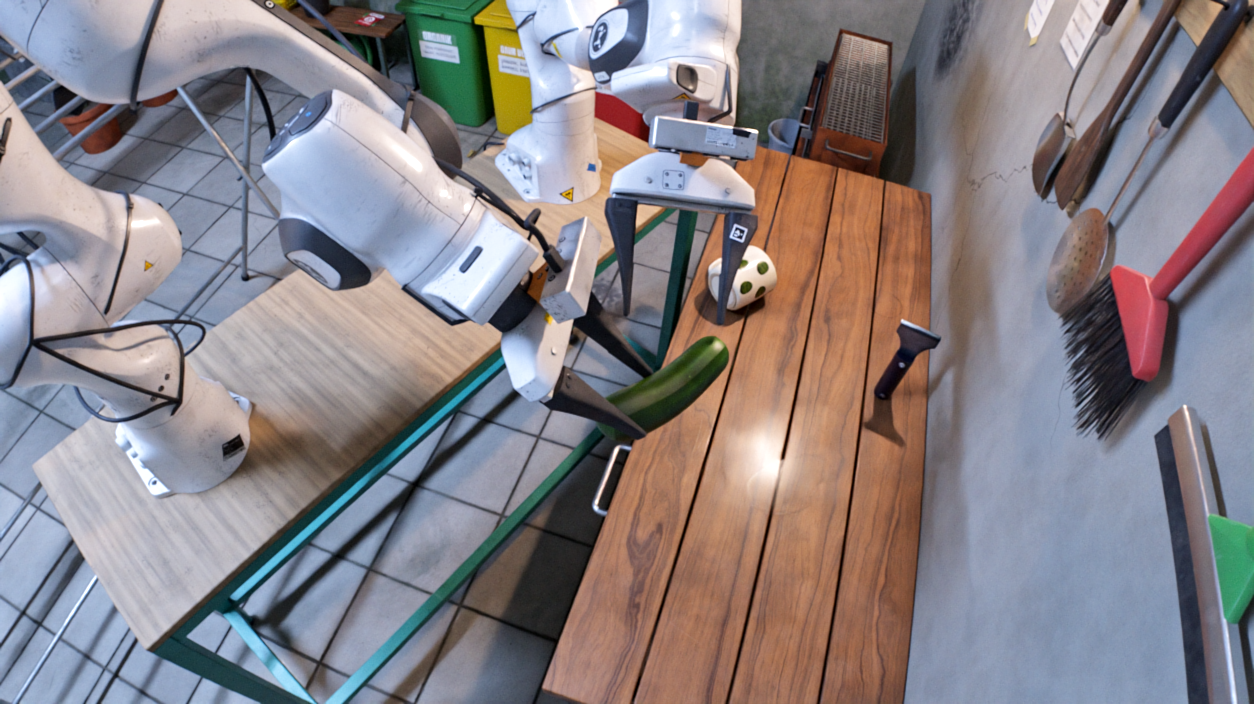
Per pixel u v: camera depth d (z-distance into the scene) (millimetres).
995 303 875
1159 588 396
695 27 579
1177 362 448
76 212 538
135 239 599
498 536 1489
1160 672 365
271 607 1457
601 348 2022
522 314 498
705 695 755
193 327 1947
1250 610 308
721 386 1041
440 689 1389
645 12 612
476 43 2408
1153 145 547
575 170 1186
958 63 1443
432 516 1644
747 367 1068
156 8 380
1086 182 677
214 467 812
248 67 507
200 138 2564
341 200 409
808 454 975
